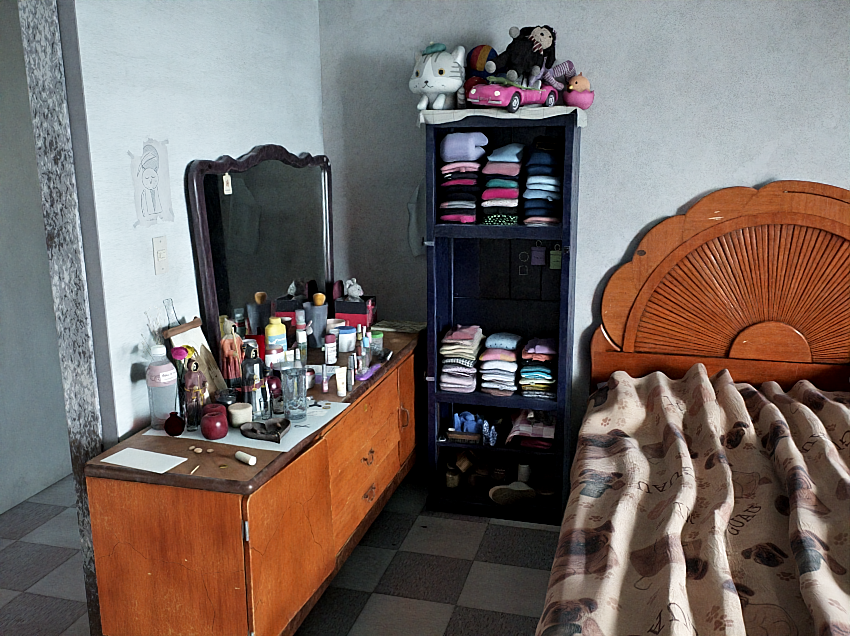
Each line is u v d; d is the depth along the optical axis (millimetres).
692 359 3270
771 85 3029
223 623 2012
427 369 3541
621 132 3210
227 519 1940
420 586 2770
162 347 2219
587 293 3387
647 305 3293
